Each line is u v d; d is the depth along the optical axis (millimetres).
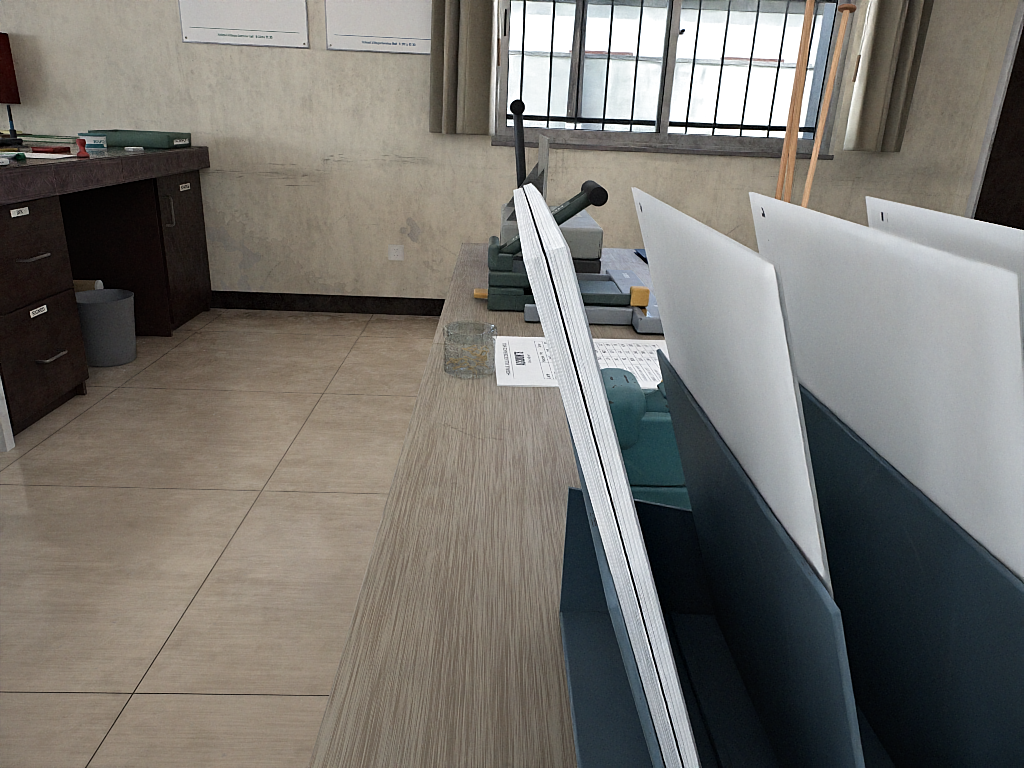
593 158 3825
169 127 3729
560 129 3831
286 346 3462
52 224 2525
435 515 615
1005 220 3543
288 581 1757
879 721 392
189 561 1817
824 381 343
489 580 532
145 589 1707
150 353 3283
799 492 215
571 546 476
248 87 3673
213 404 2762
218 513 2033
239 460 2339
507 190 3870
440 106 3654
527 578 537
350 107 3714
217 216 3883
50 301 2527
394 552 561
